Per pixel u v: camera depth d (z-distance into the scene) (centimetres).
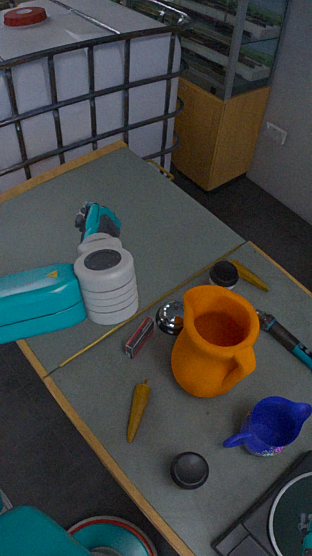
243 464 72.0
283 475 70.9
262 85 208.2
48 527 23.7
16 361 177.4
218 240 105.9
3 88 122.6
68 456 154.2
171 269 98.9
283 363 85.6
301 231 242.0
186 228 107.6
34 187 113.8
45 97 134.6
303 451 73.9
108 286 35.1
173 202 113.5
